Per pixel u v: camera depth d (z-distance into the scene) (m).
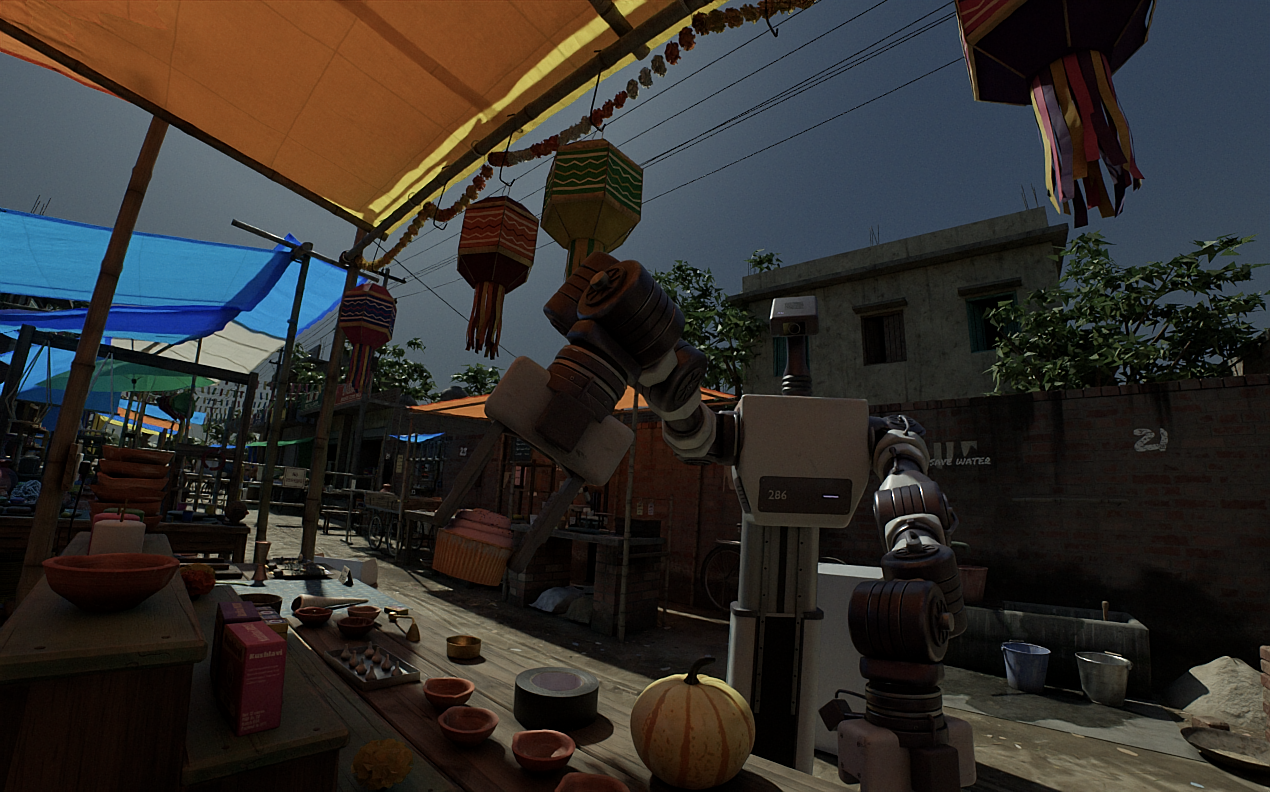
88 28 1.076
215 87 1.241
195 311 3.482
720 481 5.536
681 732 0.481
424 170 1.538
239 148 1.493
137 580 0.276
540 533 0.369
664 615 4.411
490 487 8.437
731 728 0.487
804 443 0.920
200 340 4.707
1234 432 2.765
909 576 0.429
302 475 10.490
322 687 0.524
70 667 0.208
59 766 0.202
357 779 0.335
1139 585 2.969
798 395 0.989
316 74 1.171
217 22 1.038
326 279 3.257
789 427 0.930
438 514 0.350
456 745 0.560
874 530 4.326
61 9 1.027
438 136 1.377
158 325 3.598
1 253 2.130
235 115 1.347
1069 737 2.075
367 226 1.858
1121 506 3.125
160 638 0.246
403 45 1.072
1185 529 2.857
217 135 1.442
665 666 3.255
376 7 0.980
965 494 3.865
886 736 0.347
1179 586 2.820
